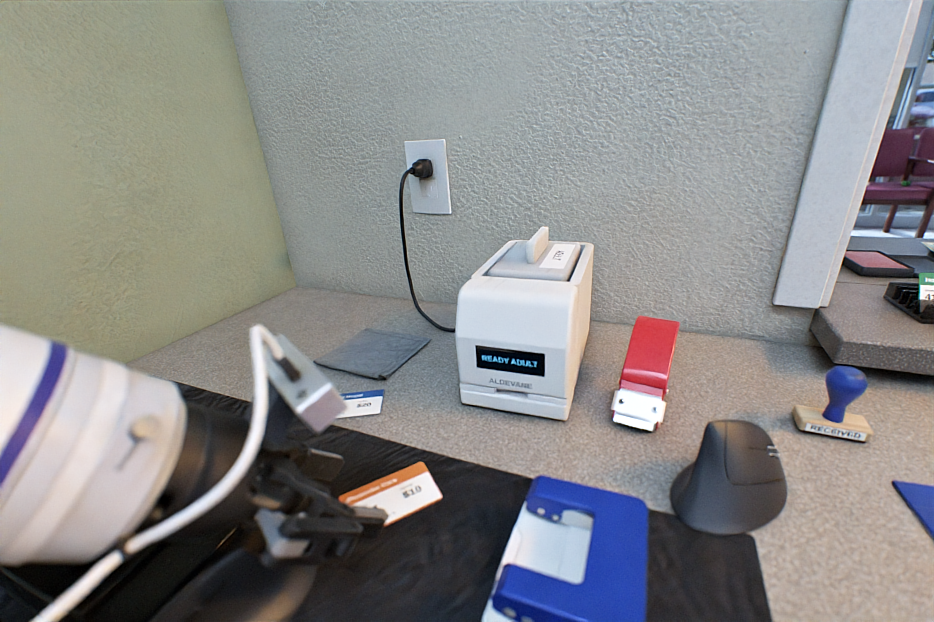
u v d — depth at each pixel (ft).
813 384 1.658
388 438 1.491
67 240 1.850
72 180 1.844
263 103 2.558
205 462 0.723
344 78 2.288
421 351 2.076
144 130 2.083
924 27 10.727
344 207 2.648
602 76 1.826
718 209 1.866
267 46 2.387
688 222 1.935
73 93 1.815
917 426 1.409
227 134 2.485
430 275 2.610
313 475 1.155
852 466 1.264
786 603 0.918
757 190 1.781
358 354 2.049
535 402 1.514
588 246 1.930
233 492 0.757
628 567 0.852
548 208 2.158
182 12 2.186
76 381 0.592
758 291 1.941
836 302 1.910
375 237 2.651
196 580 0.799
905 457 1.286
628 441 1.416
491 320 1.460
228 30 2.423
